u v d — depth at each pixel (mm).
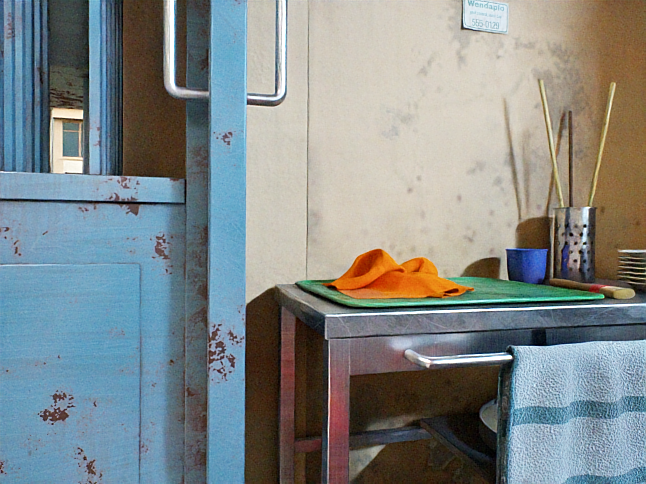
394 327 538
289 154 839
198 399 571
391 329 537
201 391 571
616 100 1018
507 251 886
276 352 839
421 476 914
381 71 881
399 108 891
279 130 834
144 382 562
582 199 1000
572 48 987
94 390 546
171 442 571
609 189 1017
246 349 825
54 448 537
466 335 568
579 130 995
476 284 817
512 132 954
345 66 863
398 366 546
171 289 568
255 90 822
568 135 967
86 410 544
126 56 768
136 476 558
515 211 959
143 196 553
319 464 862
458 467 933
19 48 587
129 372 555
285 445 803
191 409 569
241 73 529
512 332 584
